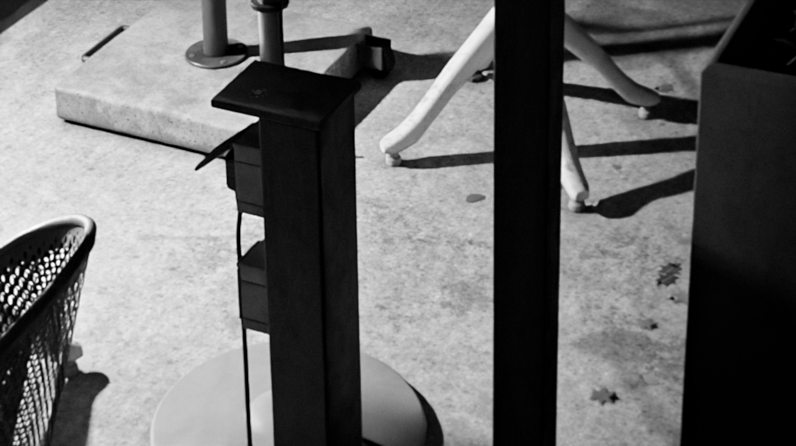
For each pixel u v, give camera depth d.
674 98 4.039
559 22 2.113
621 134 3.907
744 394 2.699
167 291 3.459
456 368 3.192
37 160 3.943
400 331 3.301
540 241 2.181
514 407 2.286
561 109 2.172
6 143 4.019
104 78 4.076
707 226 2.630
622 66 4.191
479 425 3.047
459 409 3.089
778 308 2.620
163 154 3.937
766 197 2.567
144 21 4.334
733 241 2.618
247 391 2.540
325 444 2.440
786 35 2.712
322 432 2.435
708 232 2.633
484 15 4.476
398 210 3.677
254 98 2.312
